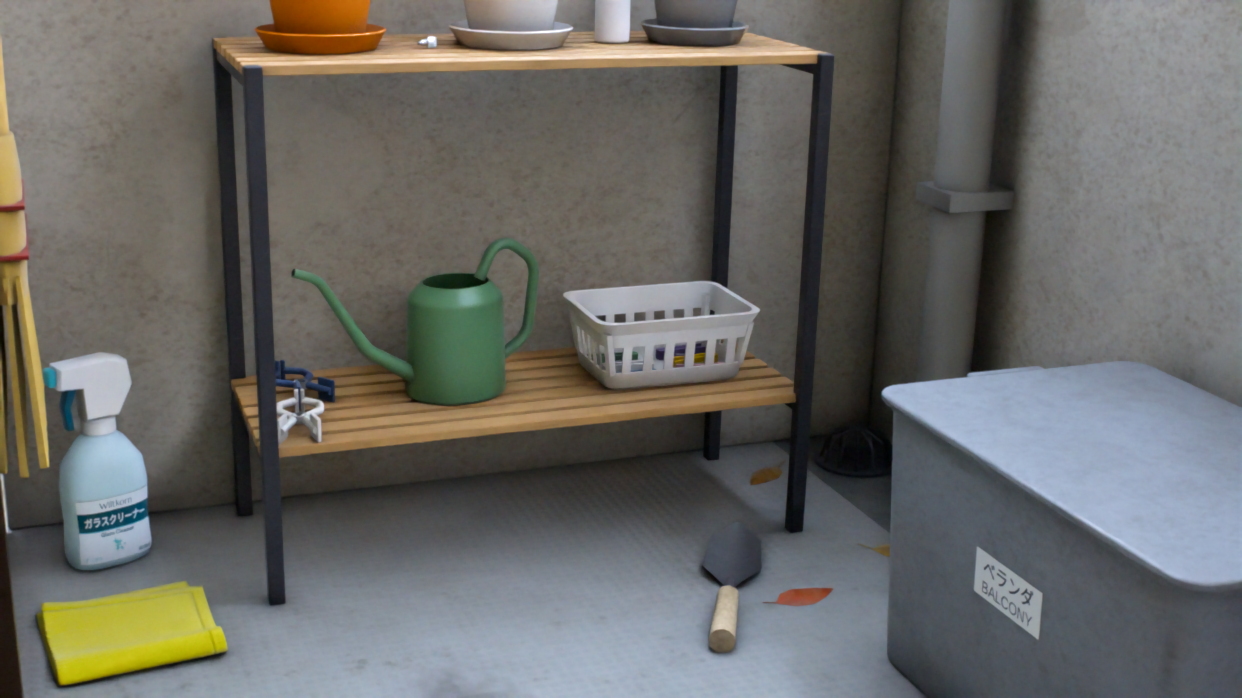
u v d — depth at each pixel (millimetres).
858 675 1399
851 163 1882
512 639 1447
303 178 1647
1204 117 1384
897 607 1392
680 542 1663
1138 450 1233
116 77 1549
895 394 1350
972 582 1267
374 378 1662
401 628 1461
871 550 1656
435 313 1558
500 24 1499
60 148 1550
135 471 1556
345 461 1759
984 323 1741
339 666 1389
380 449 1770
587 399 1616
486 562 1603
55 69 1526
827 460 1886
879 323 1961
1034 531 1174
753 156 1832
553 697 1348
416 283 1727
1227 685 1055
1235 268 1364
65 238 1577
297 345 1699
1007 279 1692
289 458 1734
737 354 1680
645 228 1809
